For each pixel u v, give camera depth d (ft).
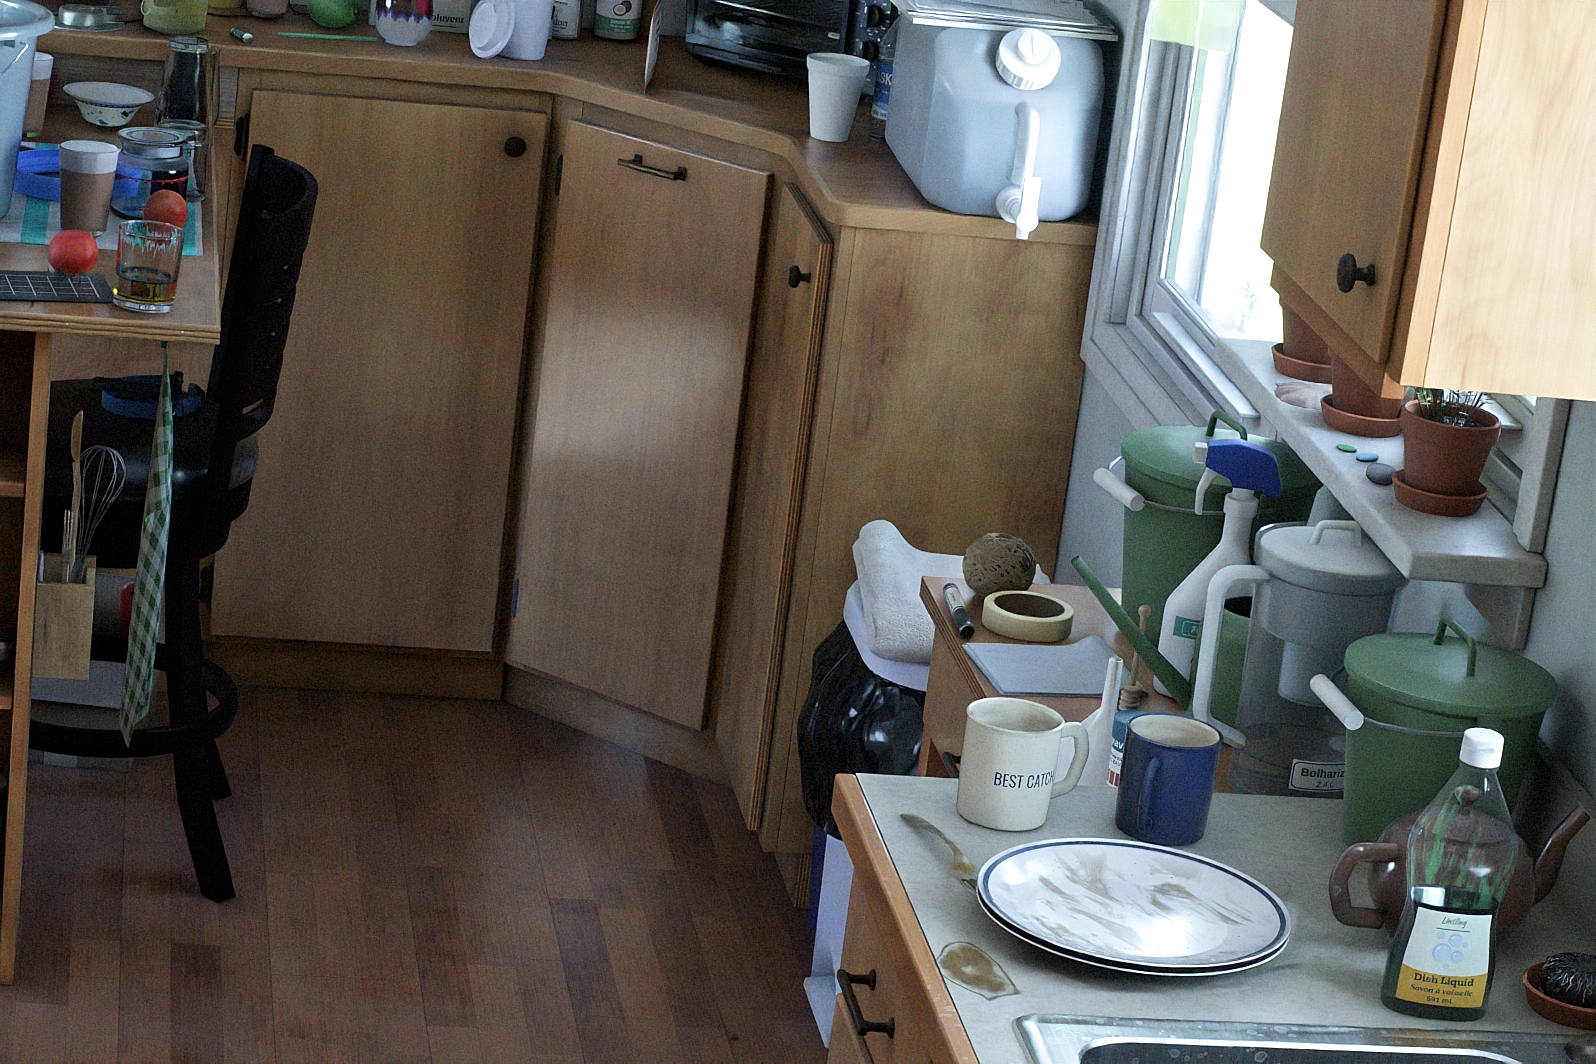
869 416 17.374
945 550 17.635
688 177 18.604
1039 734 11.171
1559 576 11.645
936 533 17.602
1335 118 10.475
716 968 17.402
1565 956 10.520
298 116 18.862
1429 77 9.789
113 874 17.571
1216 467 12.811
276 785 18.804
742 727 18.375
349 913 17.486
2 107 16.139
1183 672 12.977
